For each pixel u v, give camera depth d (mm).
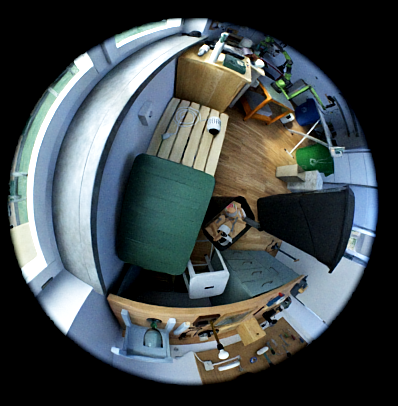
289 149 1329
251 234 1351
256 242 1396
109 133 168
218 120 507
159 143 551
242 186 1223
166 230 412
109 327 181
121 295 329
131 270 527
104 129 162
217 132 555
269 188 1312
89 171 170
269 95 539
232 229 709
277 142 1258
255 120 1144
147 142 533
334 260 202
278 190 1355
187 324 293
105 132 164
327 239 321
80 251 182
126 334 177
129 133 315
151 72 147
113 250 412
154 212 393
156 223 401
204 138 591
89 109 133
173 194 399
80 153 155
